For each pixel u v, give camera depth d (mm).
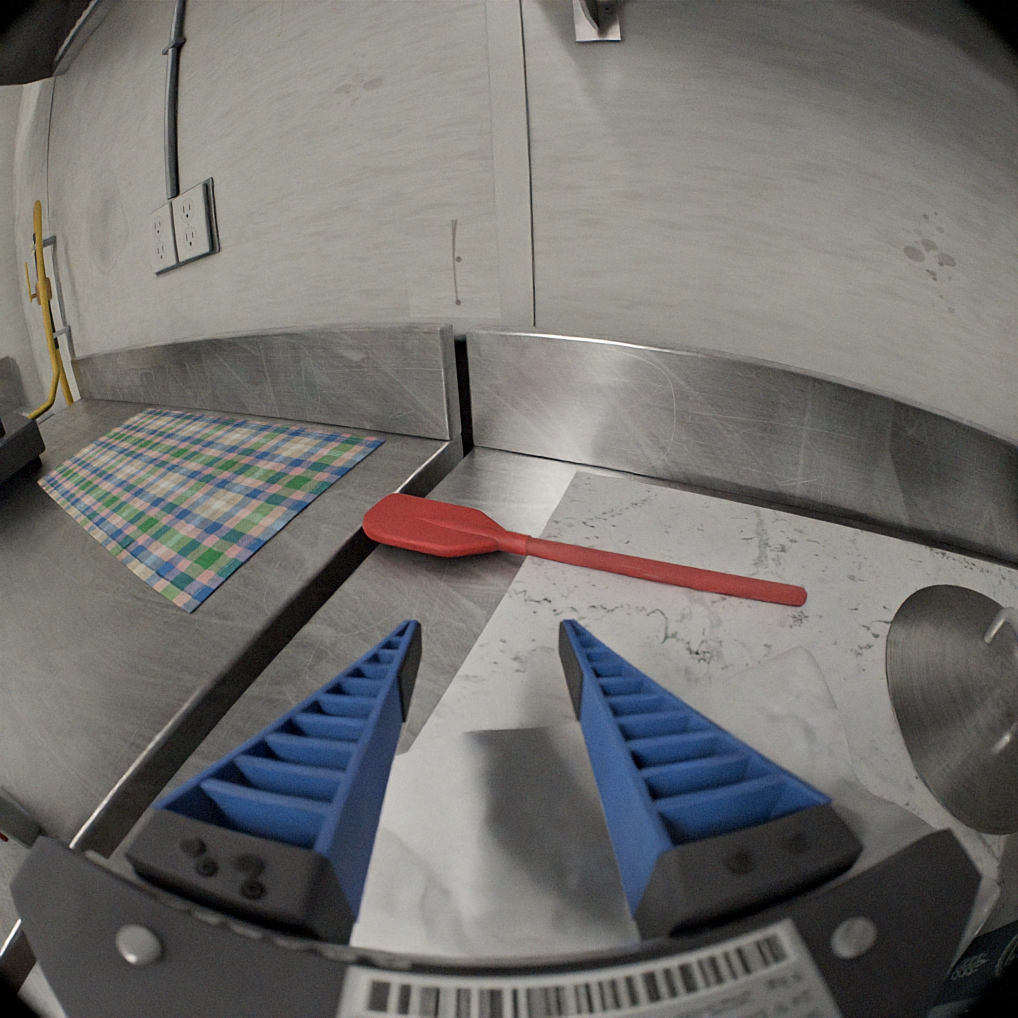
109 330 622
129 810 140
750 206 234
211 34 245
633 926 104
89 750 149
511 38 213
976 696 129
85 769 139
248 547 291
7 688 162
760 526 283
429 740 178
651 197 260
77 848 102
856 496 275
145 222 444
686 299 292
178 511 332
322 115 296
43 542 301
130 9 193
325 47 249
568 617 233
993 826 73
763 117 191
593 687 100
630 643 216
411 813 143
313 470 373
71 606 235
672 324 306
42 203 537
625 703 94
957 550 242
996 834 68
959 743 116
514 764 148
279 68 270
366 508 325
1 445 372
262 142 328
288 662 214
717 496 320
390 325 368
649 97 215
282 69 271
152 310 534
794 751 146
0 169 473
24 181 532
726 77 183
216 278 450
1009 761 90
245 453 410
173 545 294
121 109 334
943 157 131
